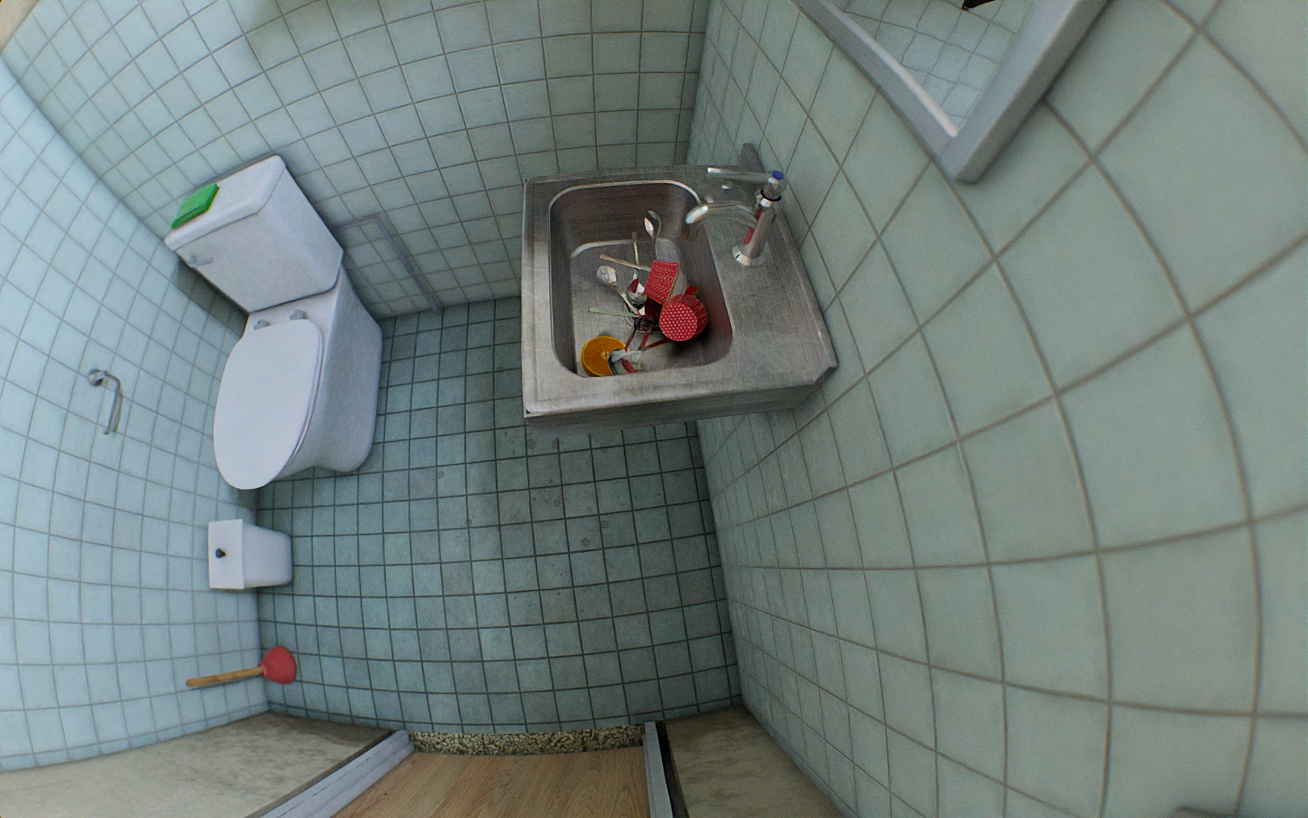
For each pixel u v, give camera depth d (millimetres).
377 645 1024
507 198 1032
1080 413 174
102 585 423
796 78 415
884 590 398
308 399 820
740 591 1001
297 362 836
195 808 273
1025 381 216
